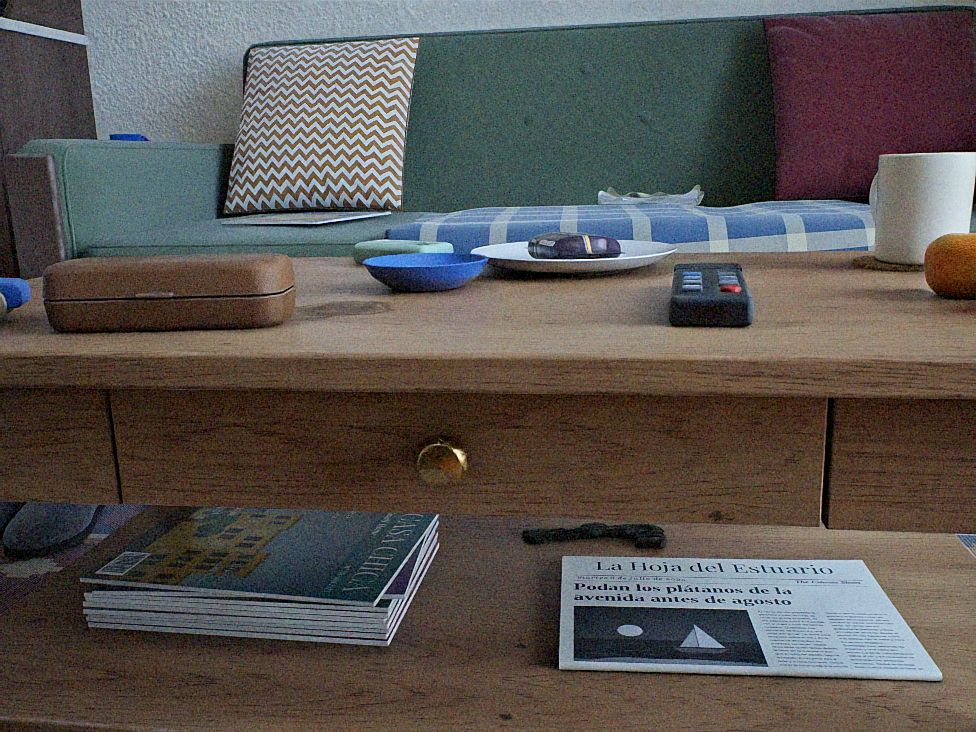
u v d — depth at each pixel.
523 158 2.058
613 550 0.930
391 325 0.609
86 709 0.680
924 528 0.543
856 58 1.781
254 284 0.598
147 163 1.760
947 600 0.808
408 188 2.114
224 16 2.316
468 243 1.394
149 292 0.600
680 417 0.548
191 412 0.597
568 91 2.033
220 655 0.751
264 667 0.731
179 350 0.545
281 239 1.474
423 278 0.739
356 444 0.584
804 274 0.806
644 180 2.025
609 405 0.553
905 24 1.809
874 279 0.762
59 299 0.602
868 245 1.291
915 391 0.480
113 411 0.606
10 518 1.388
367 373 0.524
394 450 0.581
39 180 1.508
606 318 0.613
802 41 1.820
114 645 0.771
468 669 0.720
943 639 0.744
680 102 1.995
